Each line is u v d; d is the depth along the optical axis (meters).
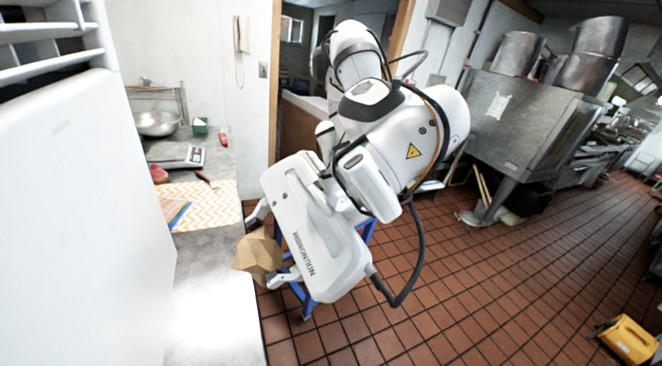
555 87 1.634
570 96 1.554
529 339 1.357
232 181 0.915
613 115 3.674
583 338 1.388
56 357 0.147
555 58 1.825
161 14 1.182
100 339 0.204
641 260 2.256
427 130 0.235
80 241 0.198
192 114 1.543
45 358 0.137
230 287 0.541
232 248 0.640
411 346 1.247
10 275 0.123
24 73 0.149
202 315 0.475
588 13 1.824
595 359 1.265
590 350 1.316
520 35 1.829
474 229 2.173
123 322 0.253
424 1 1.712
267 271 0.255
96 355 0.193
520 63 1.903
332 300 0.222
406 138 0.238
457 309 1.488
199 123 1.293
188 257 0.590
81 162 0.211
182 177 0.886
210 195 0.818
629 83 3.652
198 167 0.966
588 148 2.747
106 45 0.271
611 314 1.580
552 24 2.226
